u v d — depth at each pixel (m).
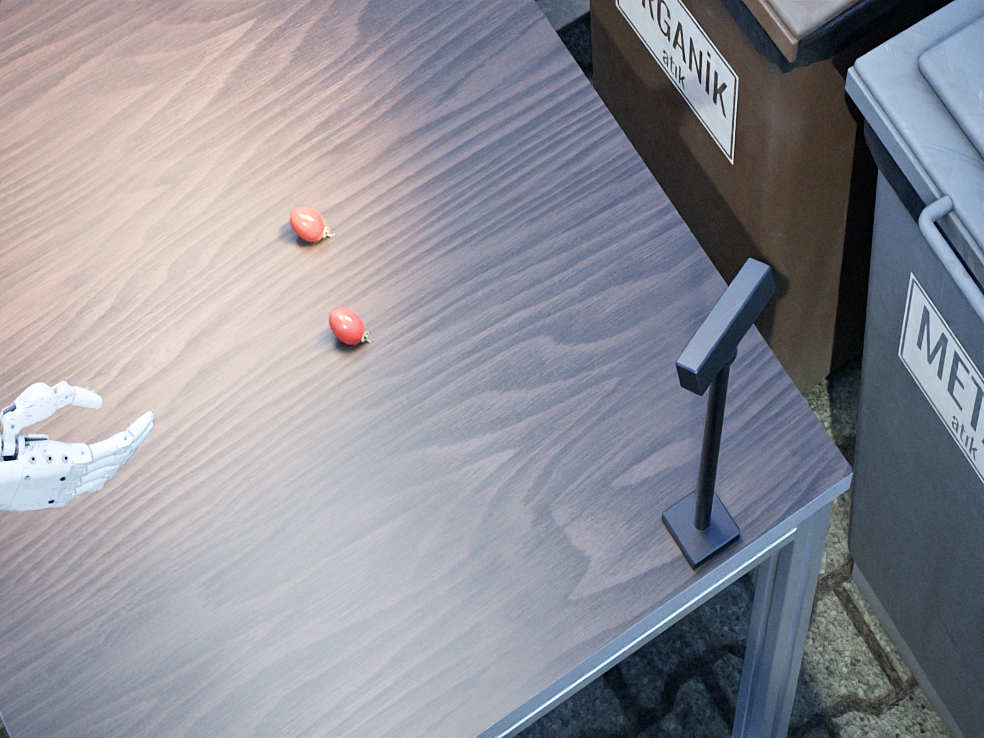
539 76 2.785
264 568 2.511
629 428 2.578
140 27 2.824
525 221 2.697
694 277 2.661
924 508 3.072
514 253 2.678
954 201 2.610
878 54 2.696
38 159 2.743
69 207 2.714
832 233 3.180
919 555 3.149
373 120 2.761
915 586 3.205
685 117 3.154
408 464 2.563
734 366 2.610
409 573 2.506
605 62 3.321
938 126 2.652
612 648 2.482
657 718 3.336
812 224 3.121
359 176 2.727
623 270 2.666
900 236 2.815
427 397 2.598
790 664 2.844
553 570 2.505
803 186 3.028
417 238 2.689
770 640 2.785
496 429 2.580
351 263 2.675
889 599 3.311
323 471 2.560
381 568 2.509
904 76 2.682
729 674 3.359
